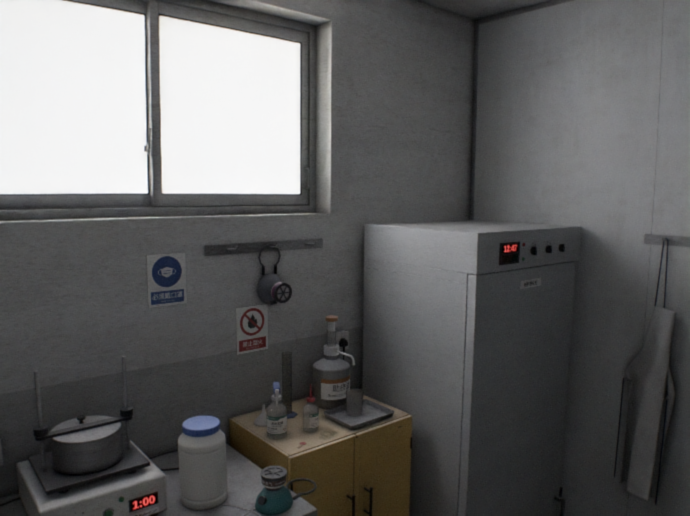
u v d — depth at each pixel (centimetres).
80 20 194.2
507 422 239.1
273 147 247.2
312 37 251.8
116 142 207.0
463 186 313.0
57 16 189.3
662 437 235.8
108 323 196.0
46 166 192.5
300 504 179.5
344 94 253.1
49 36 188.4
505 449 240.4
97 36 198.6
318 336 257.4
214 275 220.8
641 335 249.2
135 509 163.8
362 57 257.6
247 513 173.8
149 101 210.7
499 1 274.1
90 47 197.5
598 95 256.2
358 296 270.7
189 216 218.1
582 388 273.1
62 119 194.2
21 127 186.1
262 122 242.4
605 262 259.9
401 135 278.4
